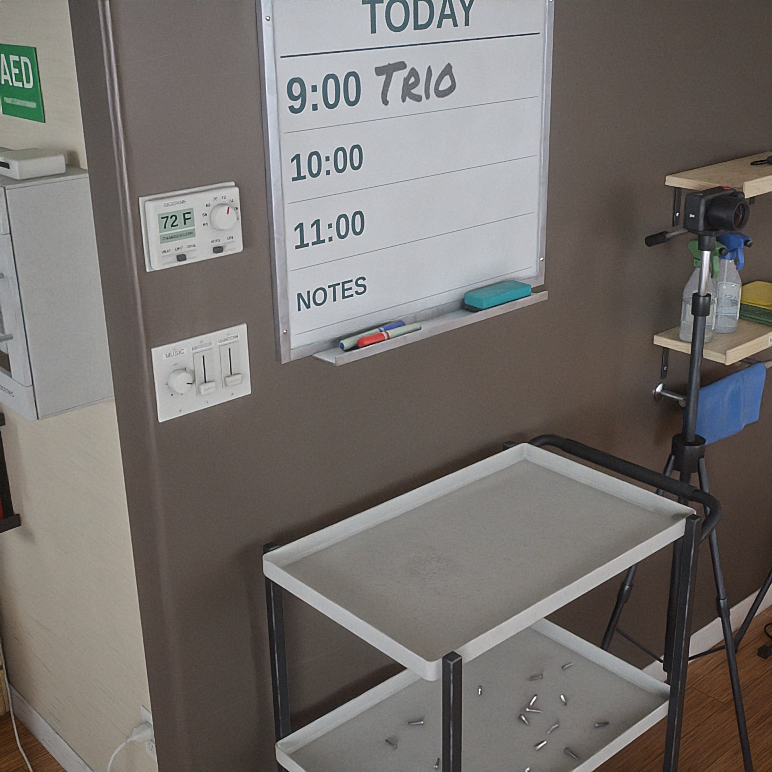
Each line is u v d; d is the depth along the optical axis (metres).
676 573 2.370
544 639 2.198
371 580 1.724
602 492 1.988
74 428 2.060
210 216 1.541
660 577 2.730
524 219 2.016
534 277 2.075
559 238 2.113
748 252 2.599
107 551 2.094
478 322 2.020
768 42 2.419
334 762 1.875
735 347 2.302
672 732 1.976
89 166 1.529
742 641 3.018
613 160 2.161
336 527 1.835
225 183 1.568
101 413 1.952
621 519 1.894
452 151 1.848
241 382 1.670
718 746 2.625
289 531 1.840
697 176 2.275
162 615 1.737
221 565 1.760
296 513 1.840
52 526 2.278
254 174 1.604
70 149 1.778
